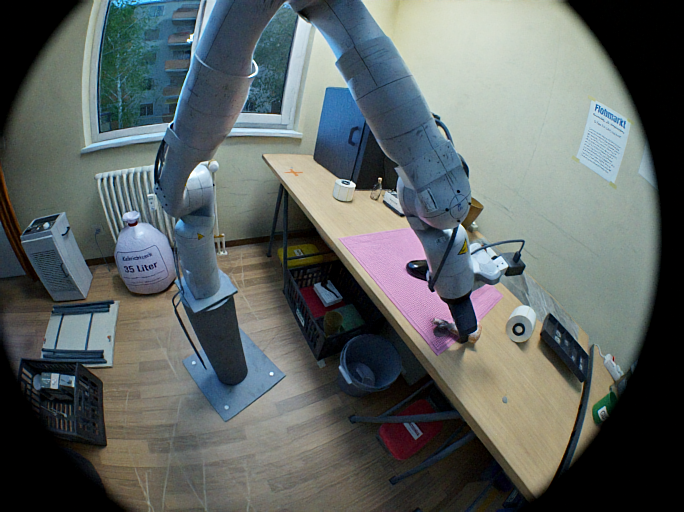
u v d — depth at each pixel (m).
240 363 0.781
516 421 0.234
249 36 0.153
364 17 0.158
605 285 0.389
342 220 0.770
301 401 0.862
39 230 0.555
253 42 0.162
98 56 0.549
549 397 0.259
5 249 0.486
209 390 0.790
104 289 1.014
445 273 0.288
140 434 0.491
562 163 0.545
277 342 1.109
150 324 0.969
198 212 0.442
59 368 0.410
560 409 0.219
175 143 0.257
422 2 0.855
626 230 0.295
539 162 0.647
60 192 0.754
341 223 0.751
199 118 0.226
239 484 0.472
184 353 0.910
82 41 0.377
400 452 0.592
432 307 0.493
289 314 1.279
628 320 0.246
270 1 0.122
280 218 1.749
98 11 0.339
